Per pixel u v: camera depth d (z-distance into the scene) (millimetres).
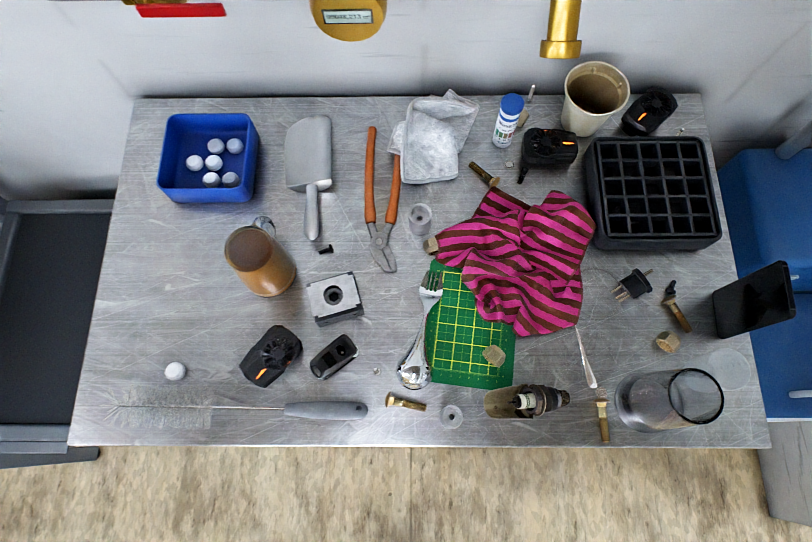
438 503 1462
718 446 672
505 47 762
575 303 719
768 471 1439
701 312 727
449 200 788
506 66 802
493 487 1472
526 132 784
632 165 770
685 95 837
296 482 1486
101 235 1099
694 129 818
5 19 713
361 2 533
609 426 682
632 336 719
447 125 759
